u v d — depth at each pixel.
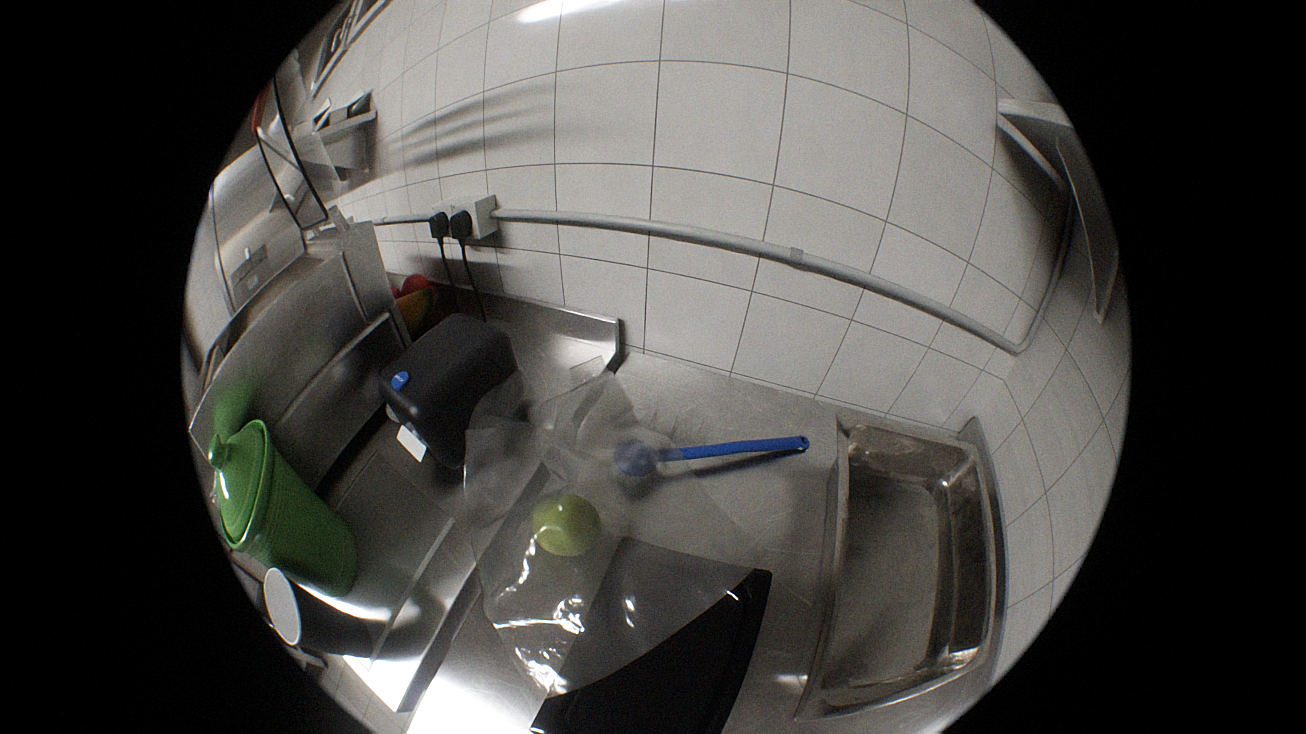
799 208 0.329
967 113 0.139
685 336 0.504
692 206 0.375
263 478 0.080
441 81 0.312
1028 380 0.232
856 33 0.150
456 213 0.434
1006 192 0.166
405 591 0.193
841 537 0.231
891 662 0.138
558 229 0.457
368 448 0.327
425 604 0.191
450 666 0.140
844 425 0.340
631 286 0.480
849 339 0.406
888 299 0.347
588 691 0.157
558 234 0.462
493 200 0.449
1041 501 0.124
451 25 0.222
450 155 0.416
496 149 0.392
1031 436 0.197
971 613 0.118
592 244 0.456
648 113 0.311
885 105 0.202
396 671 0.097
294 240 0.868
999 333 0.277
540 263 0.508
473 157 0.410
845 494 0.268
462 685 0.125
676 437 0.414
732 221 0.370
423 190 0.482
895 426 0.336
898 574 0.236
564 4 0.209
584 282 0.504
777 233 0.359
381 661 0.097
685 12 0.203
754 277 0.406
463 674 0.138
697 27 0.216
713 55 0.239
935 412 0.408
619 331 0.543
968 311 0.293
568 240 0.464
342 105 0.340
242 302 0.301
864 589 0.233
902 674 0.114
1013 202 0.165
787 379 0.487
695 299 0.458
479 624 0.195
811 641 0.183
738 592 0.247
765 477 0.368
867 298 0.360
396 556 0.224
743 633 0.205
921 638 0.147
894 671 0.124
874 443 0.347
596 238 0.447
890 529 0.289
